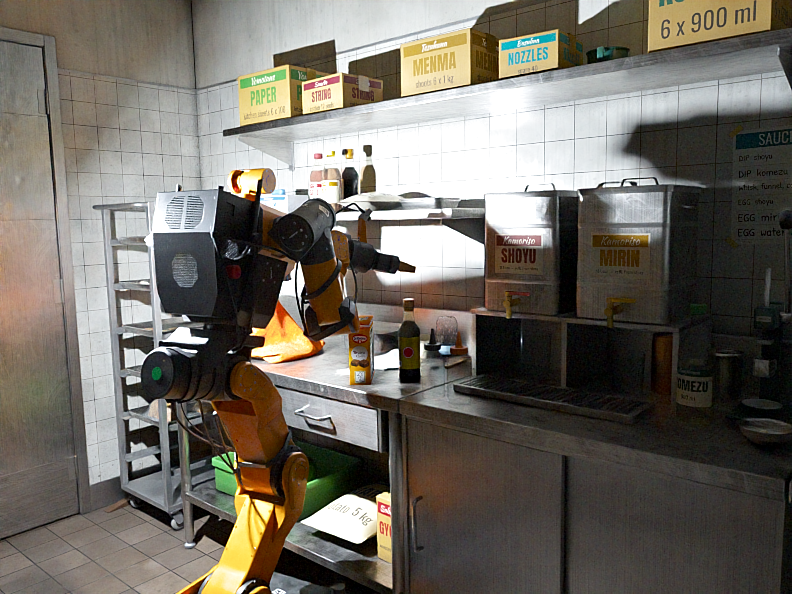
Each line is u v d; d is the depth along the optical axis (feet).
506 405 5.423
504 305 5.854
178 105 10.346
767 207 5.432
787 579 4.040
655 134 5.961
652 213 5.127
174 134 10.325
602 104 6.252
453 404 5.483
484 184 7.199
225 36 9.933
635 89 5.915
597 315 5.508
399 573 6.036
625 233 5.282
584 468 4.741
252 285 5.174
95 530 9.054
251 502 5.941
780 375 5.150
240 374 5.216
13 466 8.844
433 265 7.774
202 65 10.390
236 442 5.795
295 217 4.903
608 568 4.698
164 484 8.770
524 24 6.694
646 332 6.100
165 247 5.100
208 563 8.113
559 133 6.567
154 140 10.080
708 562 4.236
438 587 5.668
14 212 8.663
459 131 7.342
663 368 5.616
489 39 6.387
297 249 4.993
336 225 8.772
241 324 5.235
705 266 5.797
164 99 10.162
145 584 7.666
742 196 5.545
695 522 4.264
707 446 4.370
